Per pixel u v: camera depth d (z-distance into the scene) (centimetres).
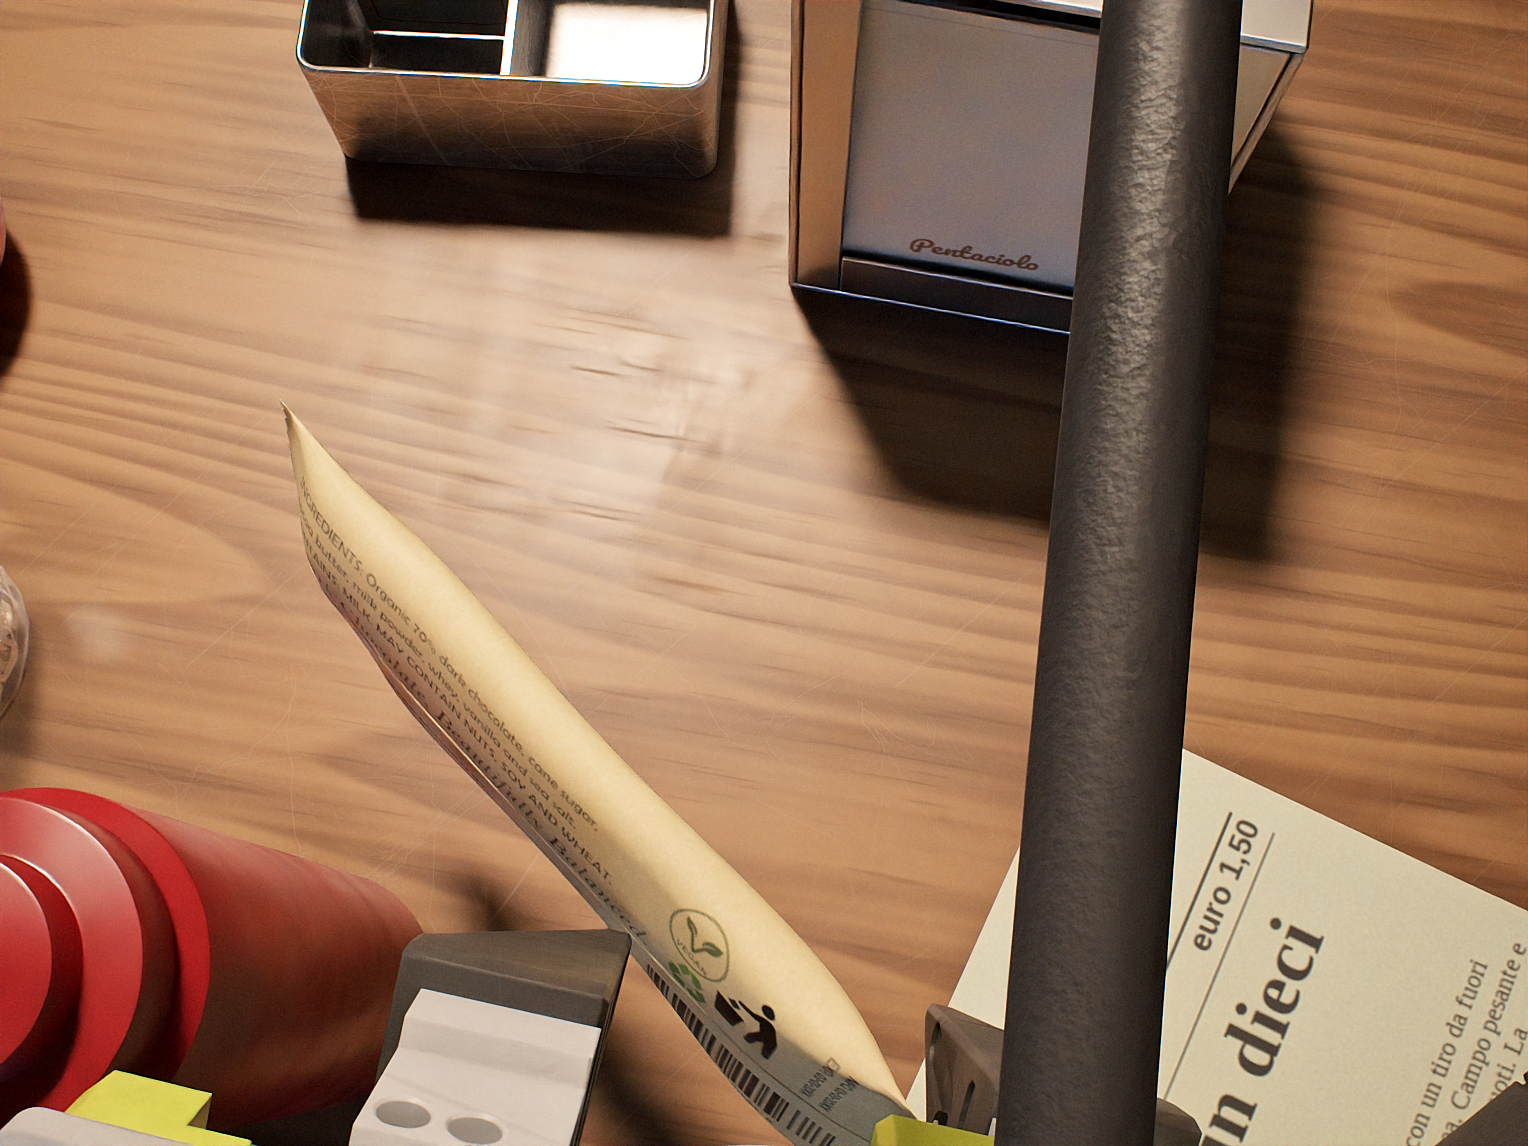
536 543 39.9
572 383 41.1
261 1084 26.3
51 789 23.0
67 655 39.2
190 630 39.4
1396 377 41.0
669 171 42.1
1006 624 39.3
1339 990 36.4
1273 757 38.4
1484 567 39.6
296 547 40.0
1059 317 40.4
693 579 39.7
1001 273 39.6
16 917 20.0
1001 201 36.3
